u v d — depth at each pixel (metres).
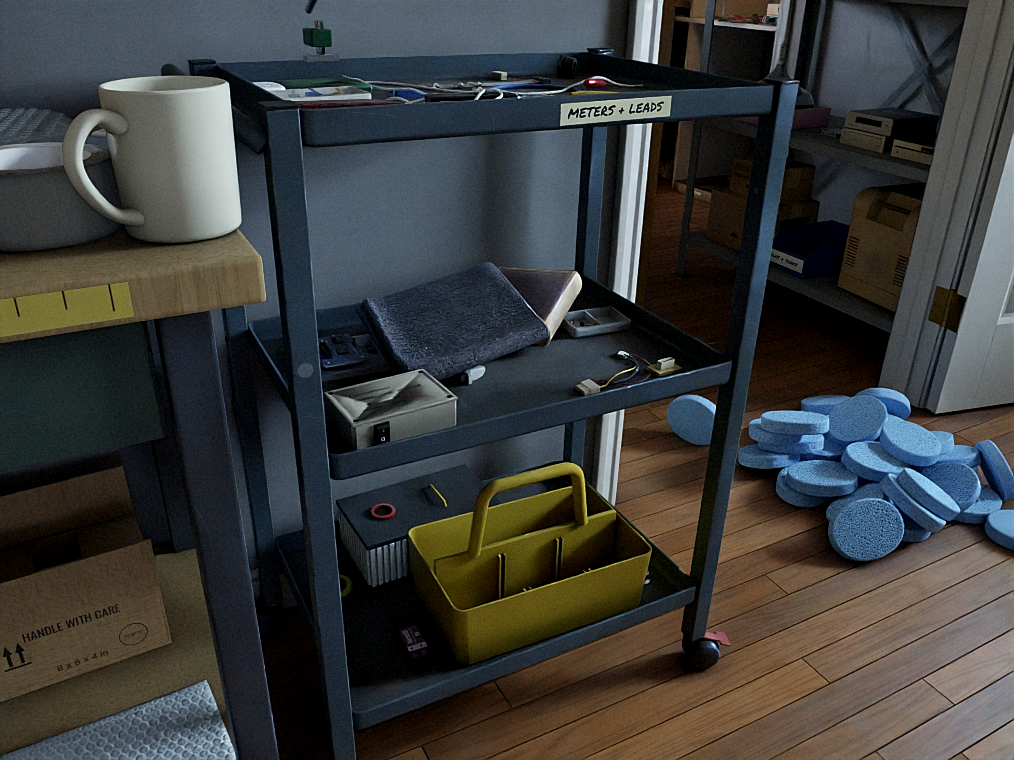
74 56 0.932
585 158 1.252
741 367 1.046
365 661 1.091
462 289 1.130
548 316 1.100
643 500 1.682
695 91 0.843
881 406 1.821
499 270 1.253
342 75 0.985
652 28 1.260
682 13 4.064
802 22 2.738
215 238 0.548
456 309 1.094
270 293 1.157
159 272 0.493
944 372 1.971
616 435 1.583
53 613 0.921
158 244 0.534
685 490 1.717
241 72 0.985
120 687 0.963
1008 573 1.494
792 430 1.679
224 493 0.618
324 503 0.833
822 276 2.491
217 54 1.002
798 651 1.314
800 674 1.270
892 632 1.355
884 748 1.148
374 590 1.216
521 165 1.262
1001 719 1.195
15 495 1.012
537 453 1.519
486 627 1.064
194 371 0.569
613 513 1.211
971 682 1.259
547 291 1.170
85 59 0.938
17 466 0.546
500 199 1.269
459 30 1.131
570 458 1.477
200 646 1.026
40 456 0.550
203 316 0.556
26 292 0.462
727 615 1.386
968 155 1.820
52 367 0.531
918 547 1.560
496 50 1.168
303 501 0.832
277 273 0.732
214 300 0.515
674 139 4.595
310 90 0.889
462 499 1.287
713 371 1.027
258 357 1.070
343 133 0.692
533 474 1.108
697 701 1.220
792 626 1.365
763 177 0.940
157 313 0.502
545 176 1.289
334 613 0.897
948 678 1.266
